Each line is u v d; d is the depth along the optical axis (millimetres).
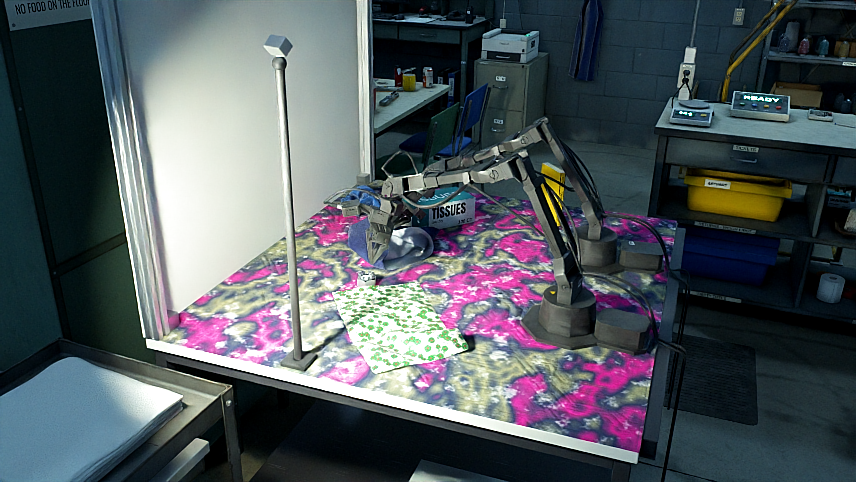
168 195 1730
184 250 1819
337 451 2332
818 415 2905
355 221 2394
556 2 6022
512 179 5437
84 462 1338
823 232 3303
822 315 3350
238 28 1889
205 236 1892
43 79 1634
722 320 3580
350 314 1821
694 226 3566
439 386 1567
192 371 2309
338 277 2027
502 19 6219
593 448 1413
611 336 1711
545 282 2016
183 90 1724
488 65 5780
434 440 2387
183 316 1822
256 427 2795
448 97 6330
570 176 2055
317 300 1906
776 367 3212
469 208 2371
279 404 2898
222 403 1543
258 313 1841
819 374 3167
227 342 1715
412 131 6589
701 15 5649
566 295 1723
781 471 2609
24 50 1578
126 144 1530
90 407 1486
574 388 1567
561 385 1576
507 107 5847
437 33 5841
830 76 5469
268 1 1998
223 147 1906
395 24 5914
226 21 1838
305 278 2019
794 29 5211
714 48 5699
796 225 3374
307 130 2310
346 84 2517
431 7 6307
